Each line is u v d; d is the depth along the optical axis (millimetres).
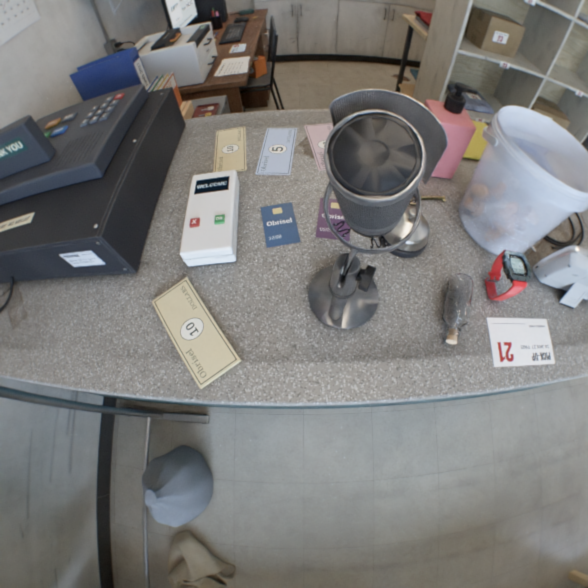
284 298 413
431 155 183
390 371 367
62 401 613
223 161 534
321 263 433
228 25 1424
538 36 877
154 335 398
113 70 767
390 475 1109
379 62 2508
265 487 1111
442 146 157
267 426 1217
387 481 1099
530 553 866
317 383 366
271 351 384
